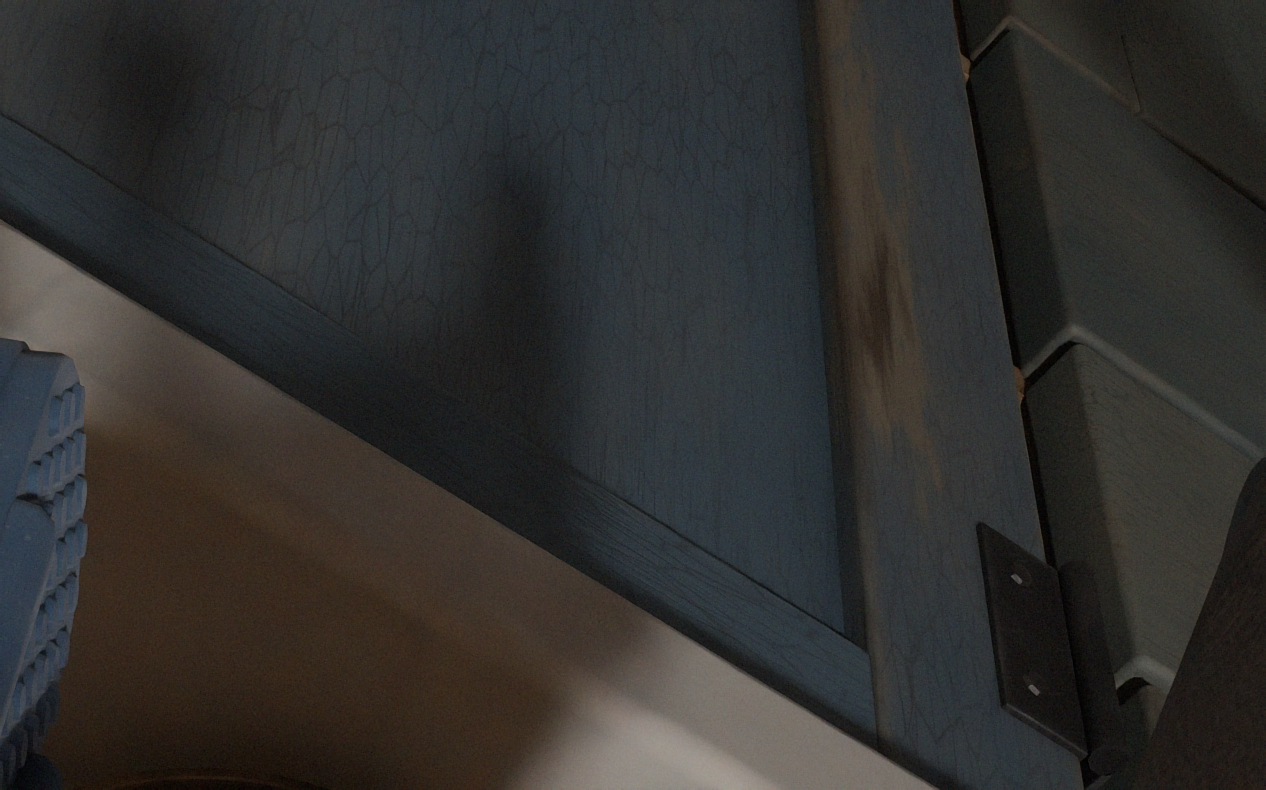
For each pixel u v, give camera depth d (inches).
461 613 16.46
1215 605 2.74
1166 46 39.00
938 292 27.22
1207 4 41.87
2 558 7.42
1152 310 30.63
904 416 24.87
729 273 25.35
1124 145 33.84
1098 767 22.71
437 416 20.01
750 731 17.49
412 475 17.03
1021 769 21.92
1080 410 27.87
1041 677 22.92
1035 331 29.55
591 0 27.50
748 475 23.03
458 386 21.11
